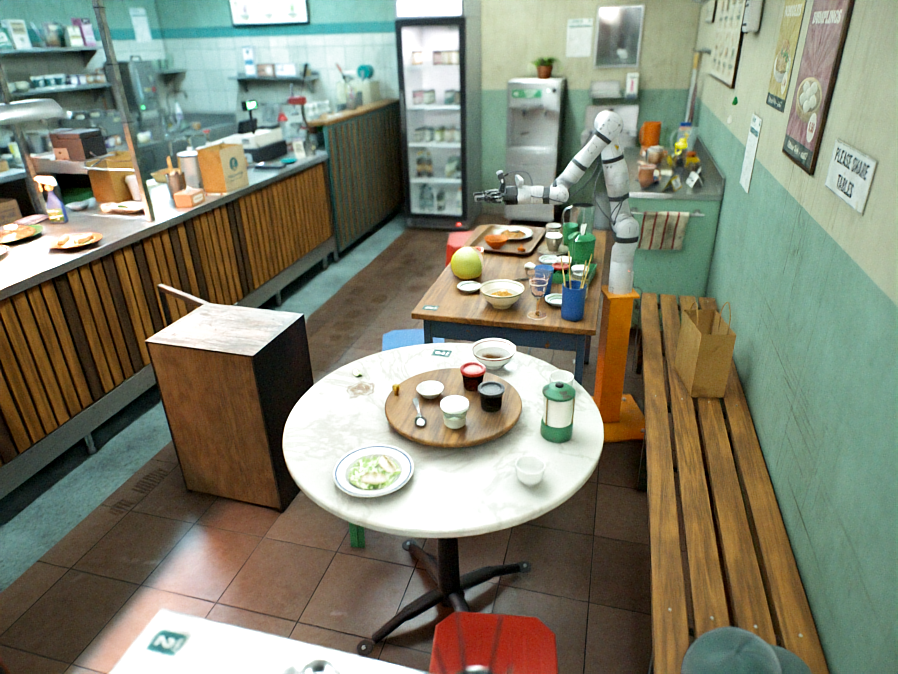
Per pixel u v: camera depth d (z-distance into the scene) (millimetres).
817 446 1493
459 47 4966
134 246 2801
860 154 1389
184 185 3353
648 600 1984
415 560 2159
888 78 1290
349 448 1533
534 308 2274
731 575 1516
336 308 4169
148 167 5285
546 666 1311
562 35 5302
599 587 2035
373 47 5765
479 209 6062
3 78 2819
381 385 1804
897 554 1067
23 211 4644
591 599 1993
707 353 2168
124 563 2180
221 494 2454
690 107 4543
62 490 2545
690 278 3354
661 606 1440
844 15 1557
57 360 2459
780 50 2214
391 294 4368
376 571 2119
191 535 2295
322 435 1586
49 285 2393
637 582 2049
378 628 1916
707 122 3959
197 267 3245
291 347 2315
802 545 1530
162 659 1024
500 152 5879
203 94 6431
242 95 6321
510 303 2244
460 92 5117
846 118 1510
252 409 2191
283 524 2335
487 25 5424
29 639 1912
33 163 3000
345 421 1640
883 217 1250
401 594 2029
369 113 5236
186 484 2491
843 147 1498
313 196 4420
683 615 1417
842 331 1406
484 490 1380
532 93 5193
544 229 3109
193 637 1060
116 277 2715
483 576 1992
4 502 2487
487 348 1929
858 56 1470
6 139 4782
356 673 992
